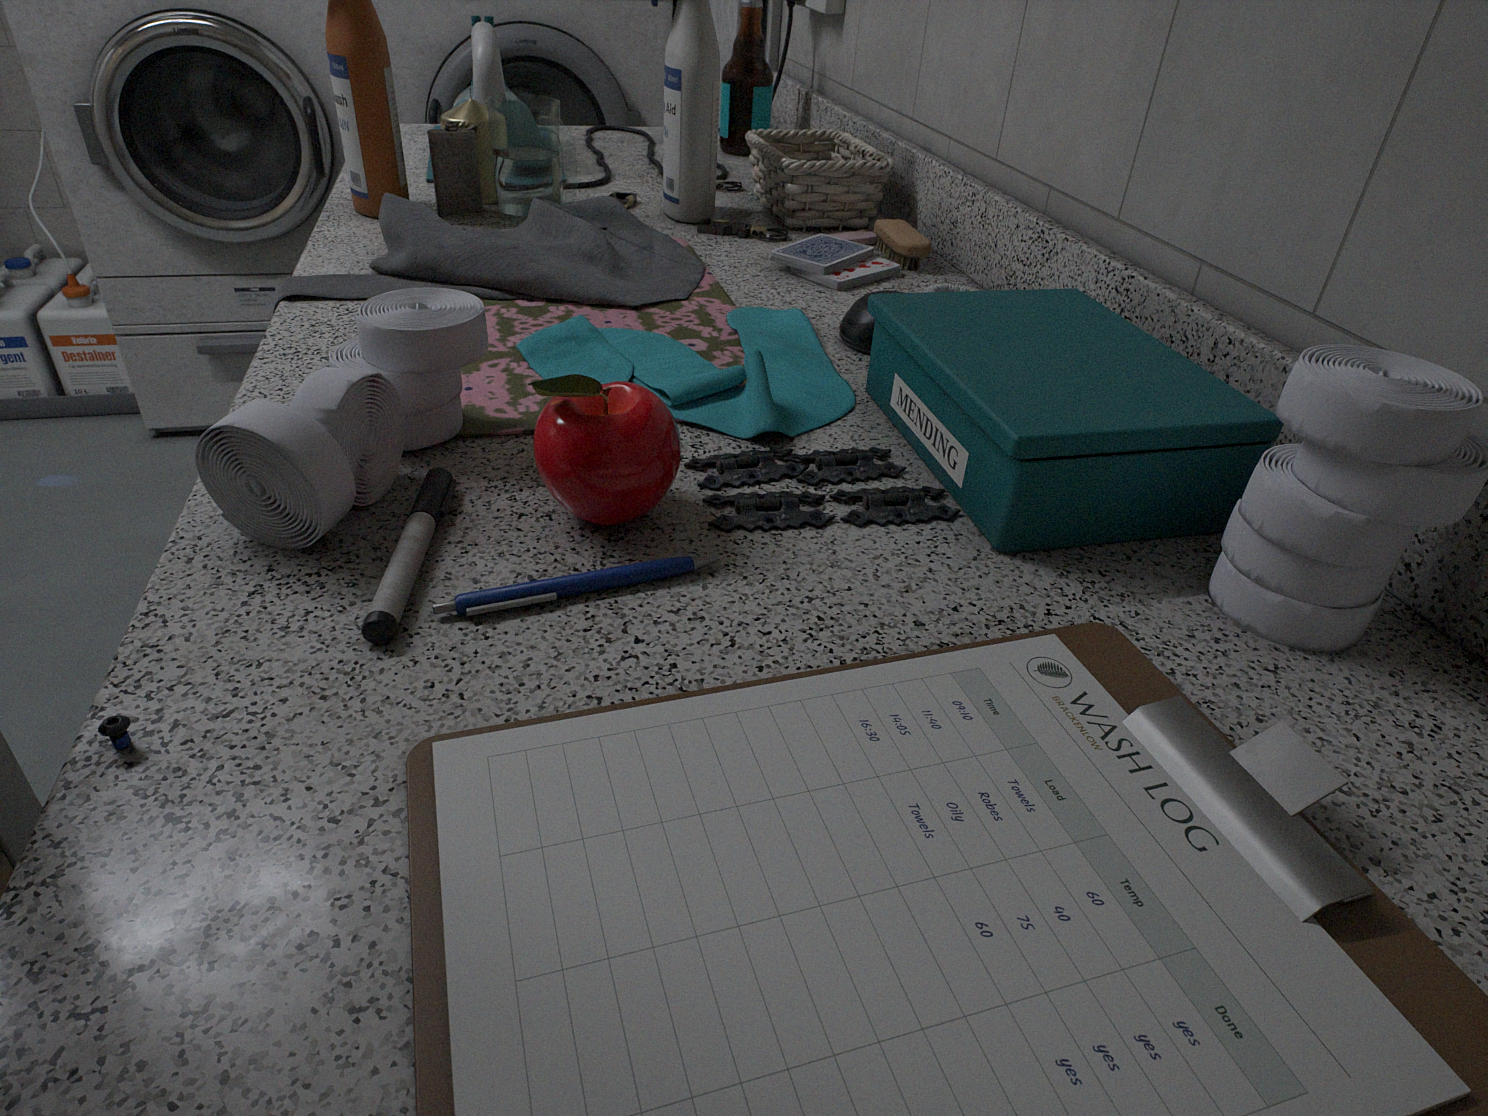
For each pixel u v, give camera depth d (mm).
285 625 414
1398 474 381
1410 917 319
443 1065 258
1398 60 469
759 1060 260
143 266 2135
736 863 314
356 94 876
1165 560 496
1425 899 325
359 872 312
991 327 575
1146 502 493
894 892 308
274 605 425
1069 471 469
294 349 663
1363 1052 272
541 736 357
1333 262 515
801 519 505
